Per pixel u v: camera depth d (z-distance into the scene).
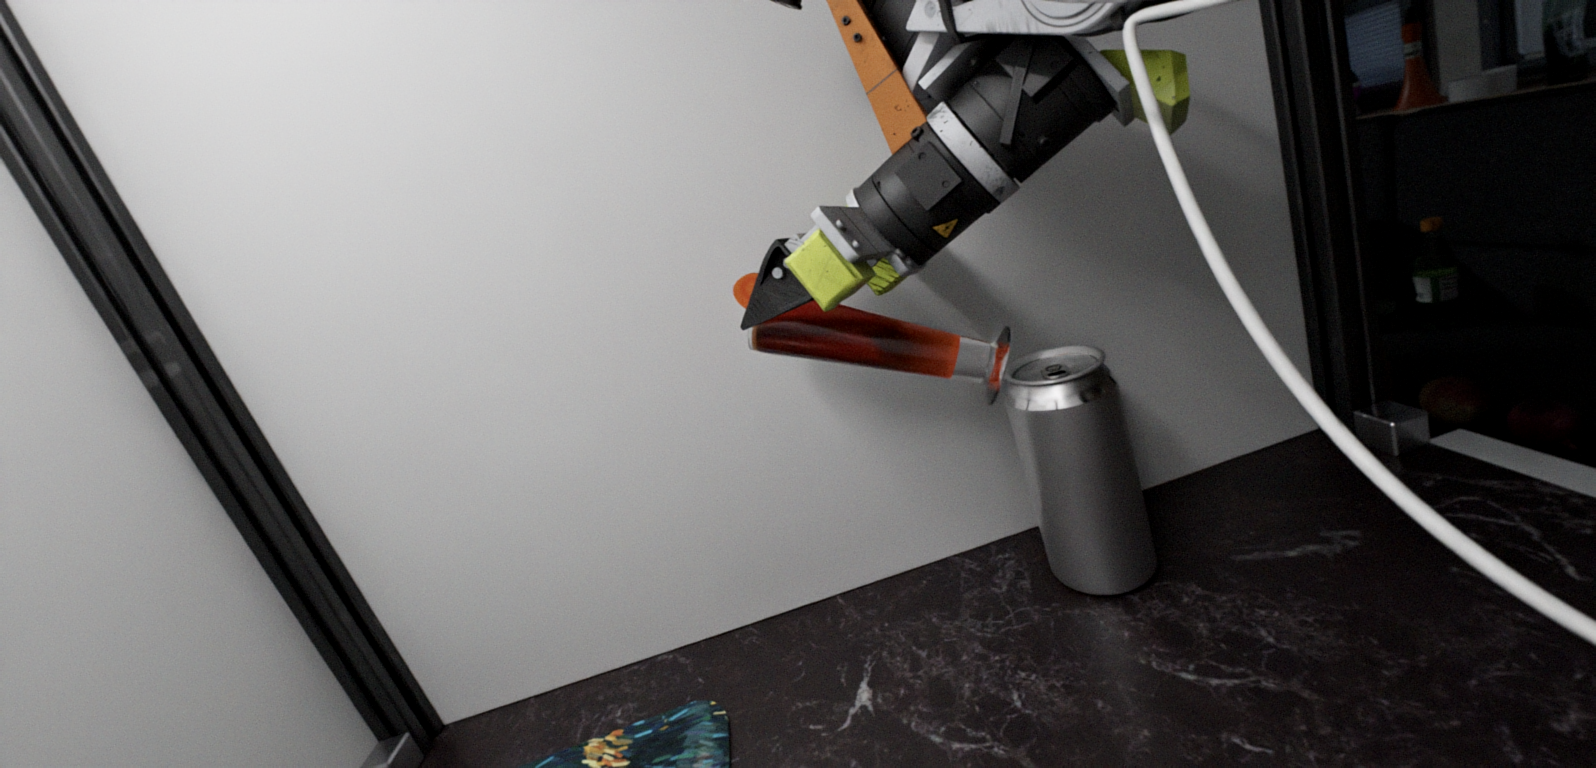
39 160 0.352
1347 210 0.405
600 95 0.388
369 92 0.380
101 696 0.312
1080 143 0.411
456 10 0.372
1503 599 0.297
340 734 0.435
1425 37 1.447
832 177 0.408
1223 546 0.395
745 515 0.465
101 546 0.336
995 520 0.477
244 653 0.391
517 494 0.451
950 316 0.436
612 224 0.408
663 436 0.446
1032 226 0.423
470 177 0.396
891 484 0.465
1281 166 0.422
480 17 0.374
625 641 0.486
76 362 0.355
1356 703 0.277
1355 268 0.415
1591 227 1.058
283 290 0.407
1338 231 0.405
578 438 0.443
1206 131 0.414
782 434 0.450
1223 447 0.473
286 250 0.400
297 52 0.373
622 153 0.397
